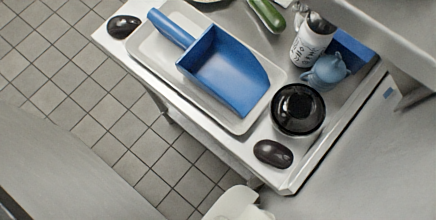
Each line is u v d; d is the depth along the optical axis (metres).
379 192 0.280
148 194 1.545
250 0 0.804
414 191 0.227
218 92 0.752
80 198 0.740
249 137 0.732
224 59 0.777
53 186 0.675
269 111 0.681
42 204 0.556
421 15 0.205
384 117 0.449
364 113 0.599
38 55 1.769
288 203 0.627
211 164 1.587
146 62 0.763
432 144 0.256
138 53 0.783
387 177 0.288
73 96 1.696
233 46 0.737
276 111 0.665
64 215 0.586
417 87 0.366
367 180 0.328
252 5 0.807
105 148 1.613
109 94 1.699
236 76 0.767
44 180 0.666
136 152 1.606
